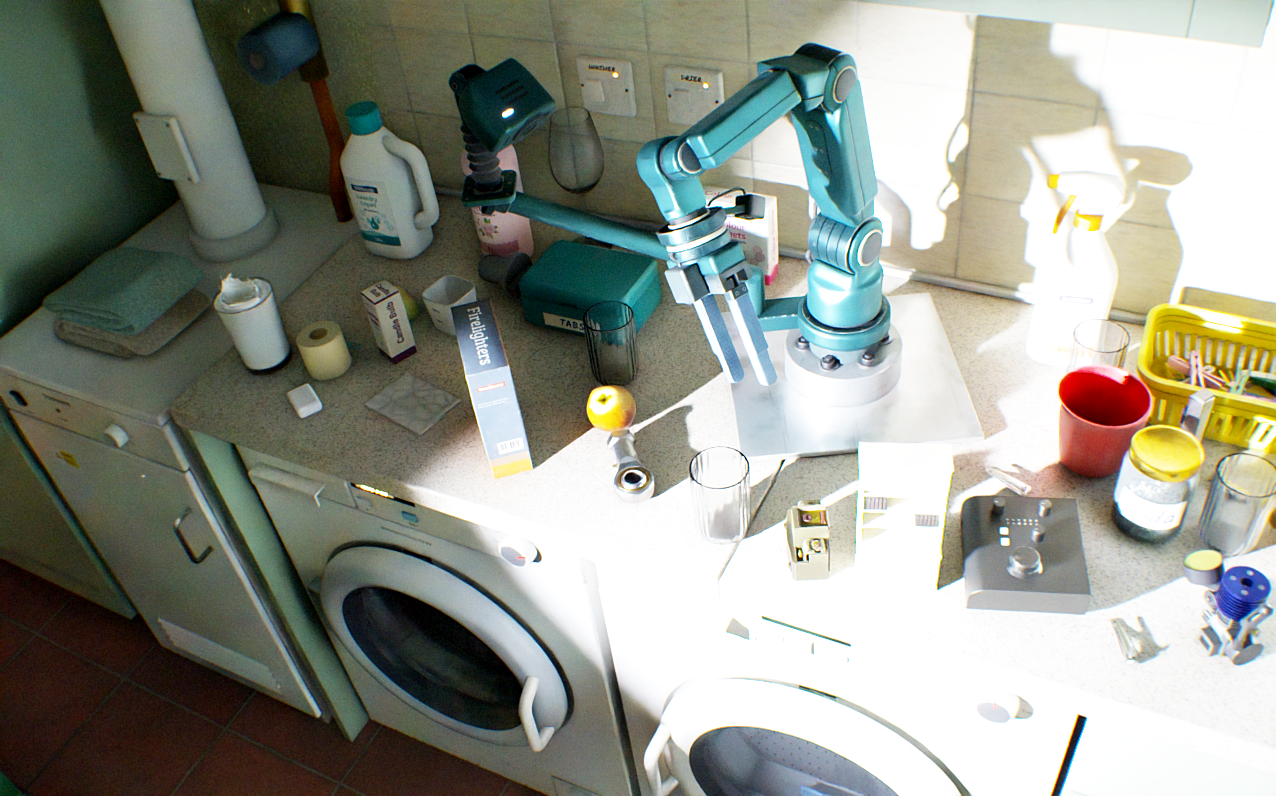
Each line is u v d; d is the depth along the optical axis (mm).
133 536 1957
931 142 1425
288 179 2081
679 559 1243
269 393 1544
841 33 1381
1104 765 1128
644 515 1298
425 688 1871
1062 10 937
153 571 2029
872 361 1361
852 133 1149
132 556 2030
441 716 1867
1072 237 1293
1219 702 1034
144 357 1712
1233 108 1217
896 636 1136
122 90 1975
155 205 2112
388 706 2077
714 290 1084
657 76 1550
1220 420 1271
